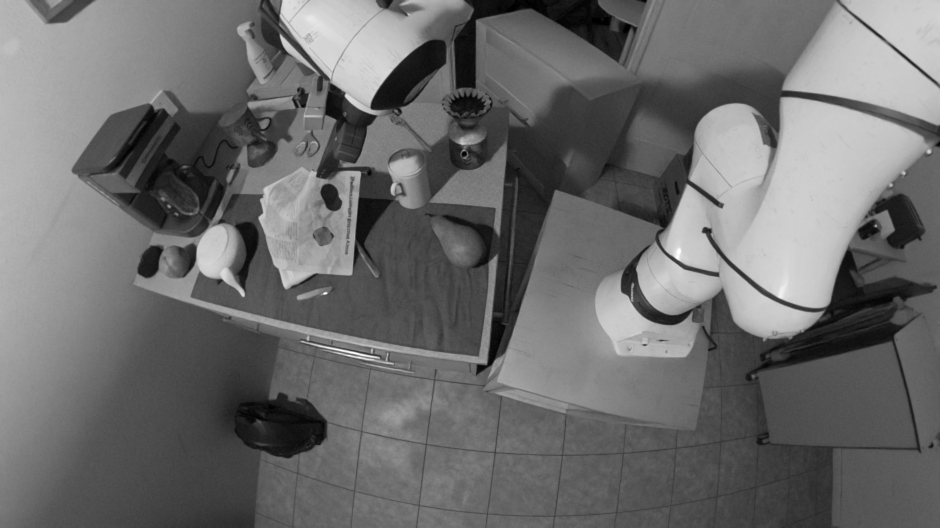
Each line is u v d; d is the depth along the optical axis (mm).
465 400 1328
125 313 561
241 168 737
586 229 608
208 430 857
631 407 468
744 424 1200
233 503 903
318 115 338
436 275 608
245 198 691
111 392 487
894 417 477
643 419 458
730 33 887
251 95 956
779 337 189
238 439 1024
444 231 581
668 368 493
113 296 523
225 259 543
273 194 582
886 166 93
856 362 673
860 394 633
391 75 228
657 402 468
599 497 1119
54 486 262
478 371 1383
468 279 605
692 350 504
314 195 515
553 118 1288
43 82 257
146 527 475
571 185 1605
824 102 110
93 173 377
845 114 100
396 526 1069
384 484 1155
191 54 646
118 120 411
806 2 614
